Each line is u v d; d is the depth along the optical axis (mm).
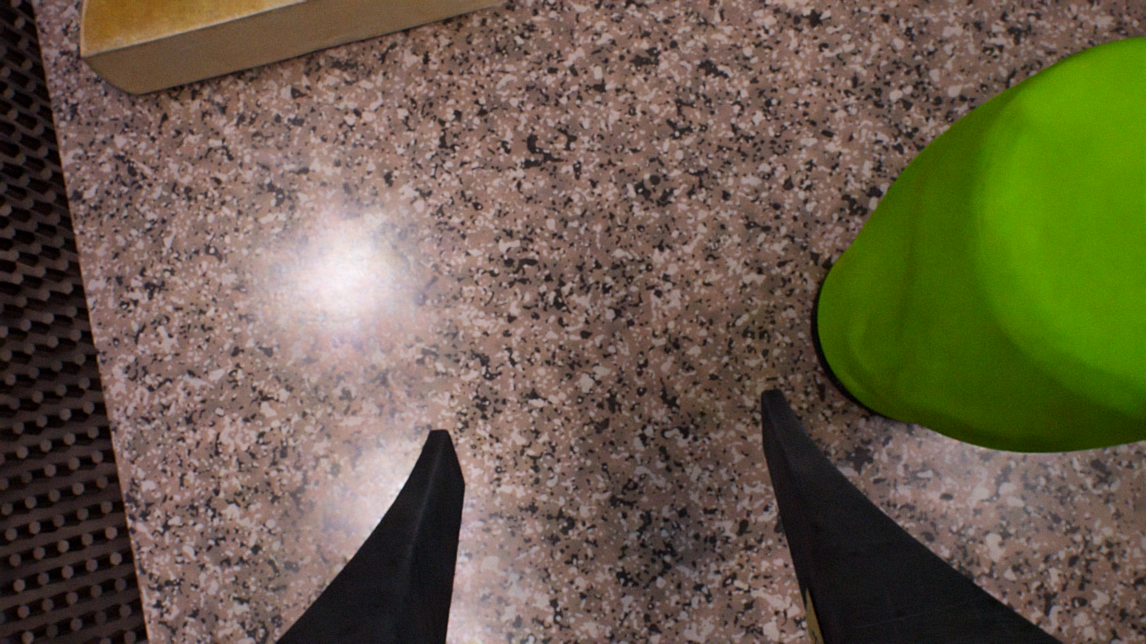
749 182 270
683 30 280
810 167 269
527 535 261
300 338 277
